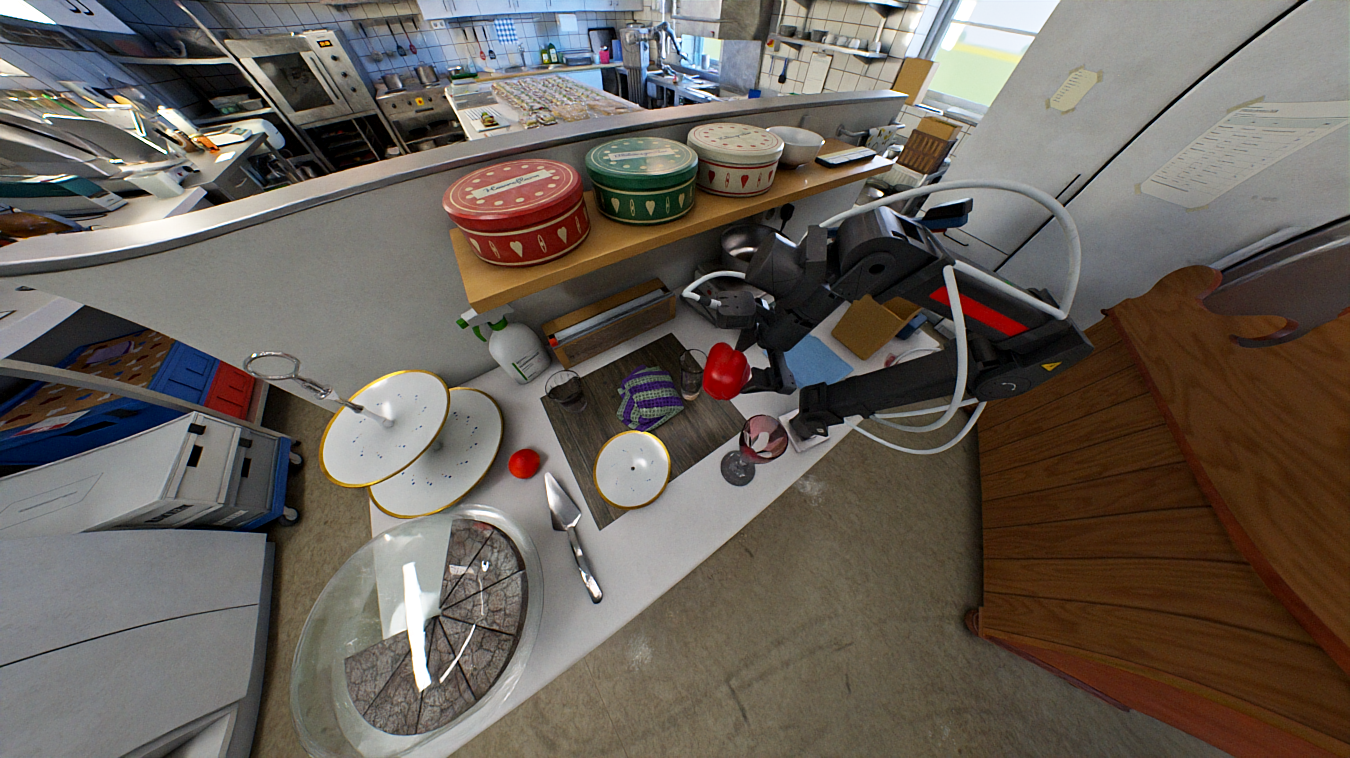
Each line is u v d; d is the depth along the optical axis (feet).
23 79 4.452
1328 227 2.524
